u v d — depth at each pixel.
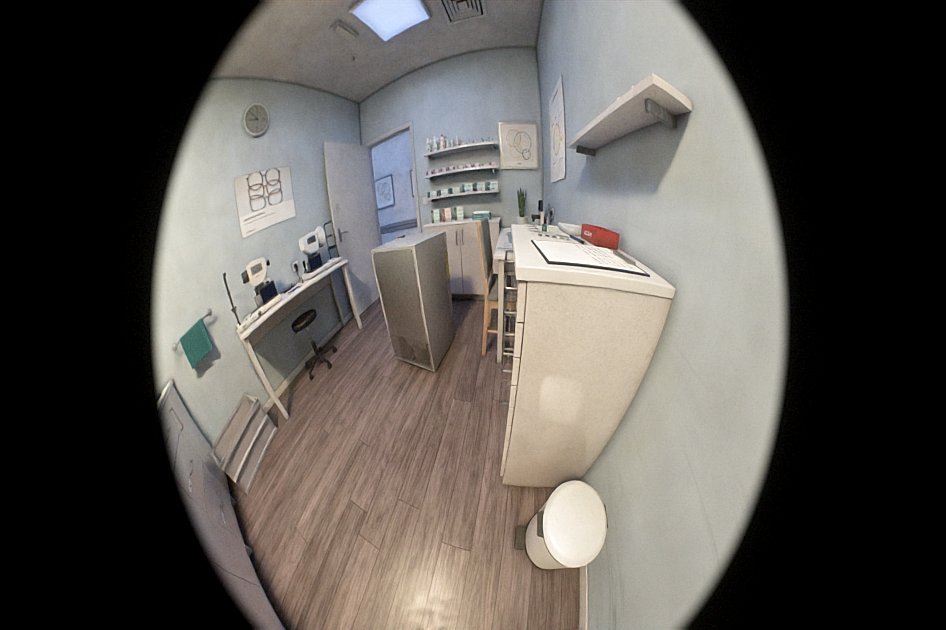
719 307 0.110
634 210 0.390
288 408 1.055
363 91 1.502
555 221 1.454
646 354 0.333
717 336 0.114
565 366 0.410
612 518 0.341
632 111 0.214
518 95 1.462
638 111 0.199
